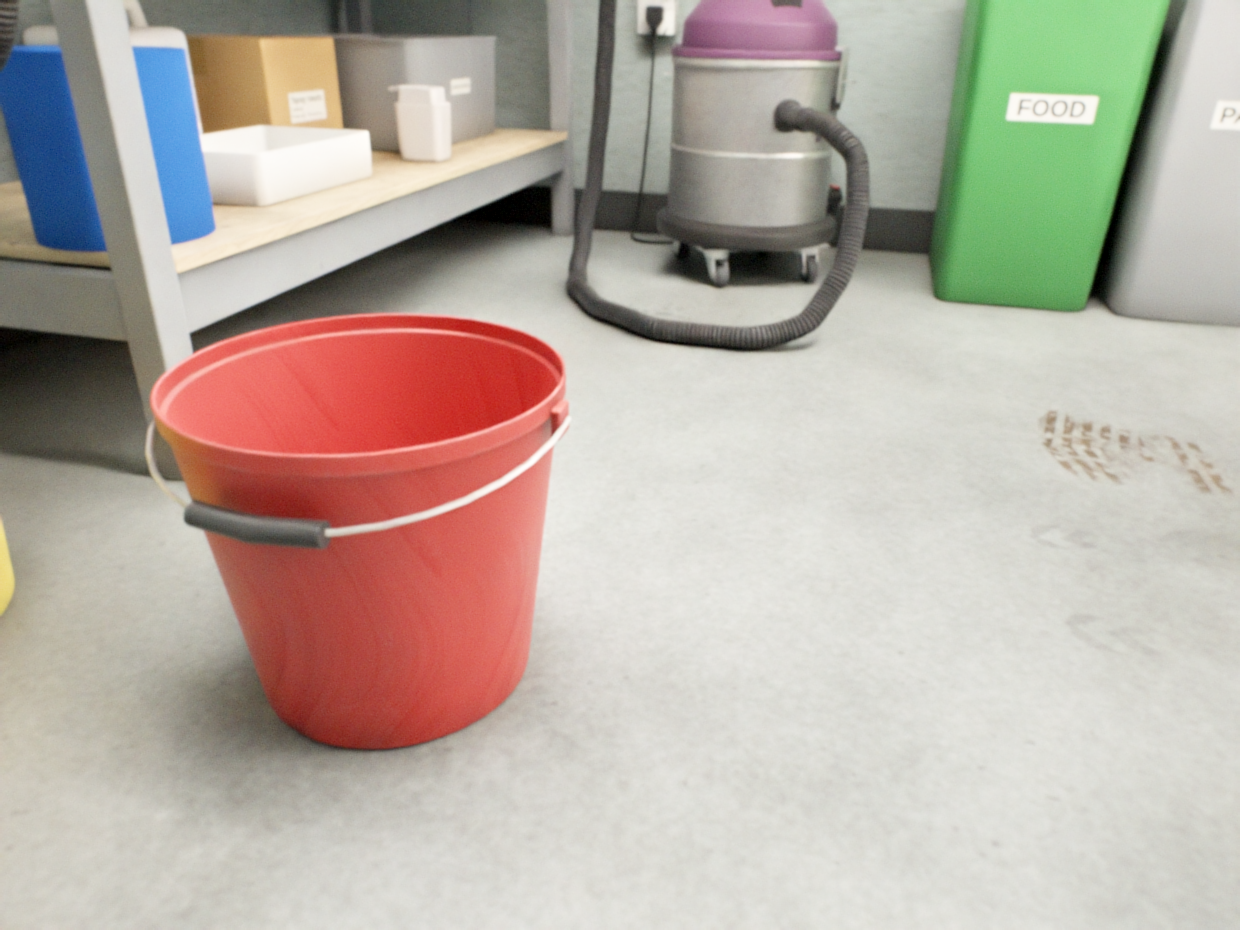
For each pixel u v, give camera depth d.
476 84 1.928
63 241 0.980
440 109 1.589
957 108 1.737
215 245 1.023
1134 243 1.644
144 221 0.913
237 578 0.601
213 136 1.388
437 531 0.571
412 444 0.802
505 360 0.747
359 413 0.784
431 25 2.214
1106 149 1.580
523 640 0.706
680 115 1.766
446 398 0.785
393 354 0.775
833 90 1.722
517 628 0.684
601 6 1.842
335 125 1.701
